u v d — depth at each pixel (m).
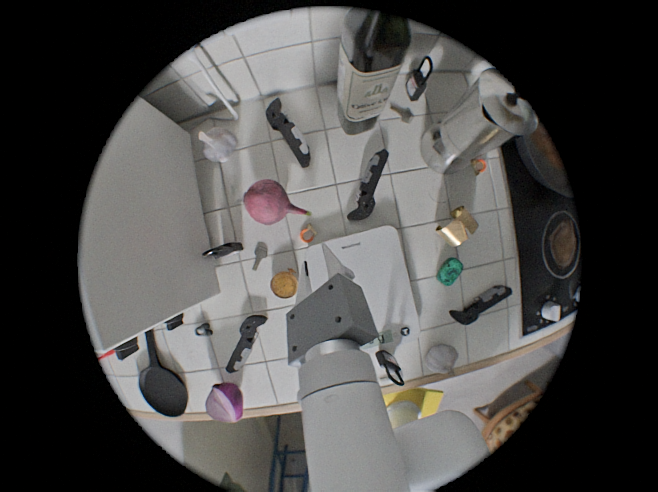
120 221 0.196
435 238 0.397
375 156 0.368
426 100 0.376
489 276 0.404
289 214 0.392
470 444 0.148
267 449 1.315
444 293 0.406
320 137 0.380
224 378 0.417
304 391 0.182
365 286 0.385
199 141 0.379
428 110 0.378
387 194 0.390
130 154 0.216
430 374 0.421
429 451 0.158
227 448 0.921
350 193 0.389
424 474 0.149
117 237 0.190
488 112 0.209
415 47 0.302
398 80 0.372
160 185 0.268
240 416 0.381
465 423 0.167
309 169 0.385
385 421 0.160
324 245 0.325
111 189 0.187
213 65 0.269
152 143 0.257
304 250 0.397
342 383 0.172
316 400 0.168
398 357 0.416
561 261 0.398
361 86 0.243
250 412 0.424
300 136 0.365
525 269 0.398
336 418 0.153
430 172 0.387
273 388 0.421
